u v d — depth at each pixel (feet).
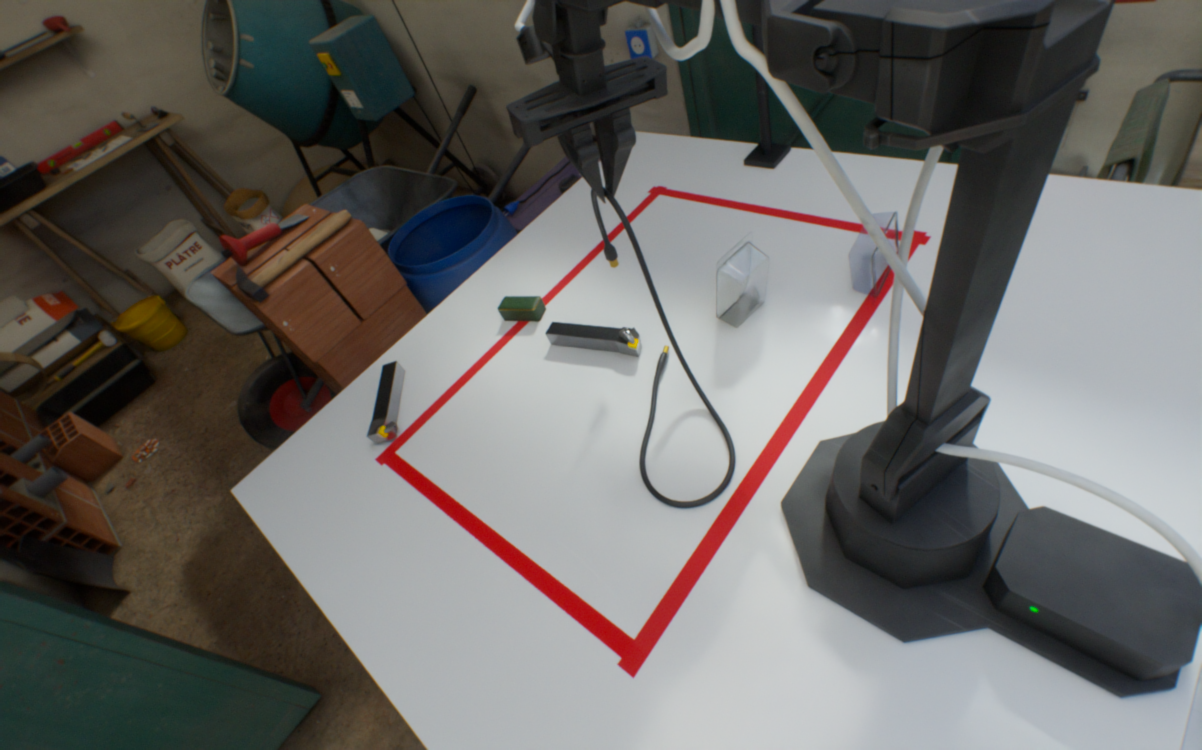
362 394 2.867
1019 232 0.897
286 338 4.515
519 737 1.632
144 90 9.935
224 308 5.827
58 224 9.681
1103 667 1.340
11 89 8.777
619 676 1.661
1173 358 1.801
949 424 1.234
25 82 8.862
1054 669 1.388
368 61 6.862
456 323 3.031
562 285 2.979
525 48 1.784
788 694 1.512
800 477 1.868
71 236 9.608
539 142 1.634
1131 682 1.309
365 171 7.234
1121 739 1.275
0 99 8.727
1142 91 2.957
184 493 7.126
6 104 8.790
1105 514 1.573
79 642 3.275
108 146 9.217
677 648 1.665
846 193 1.141
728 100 5.892
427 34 7.921
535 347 2.720
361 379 2.950
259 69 7.263
